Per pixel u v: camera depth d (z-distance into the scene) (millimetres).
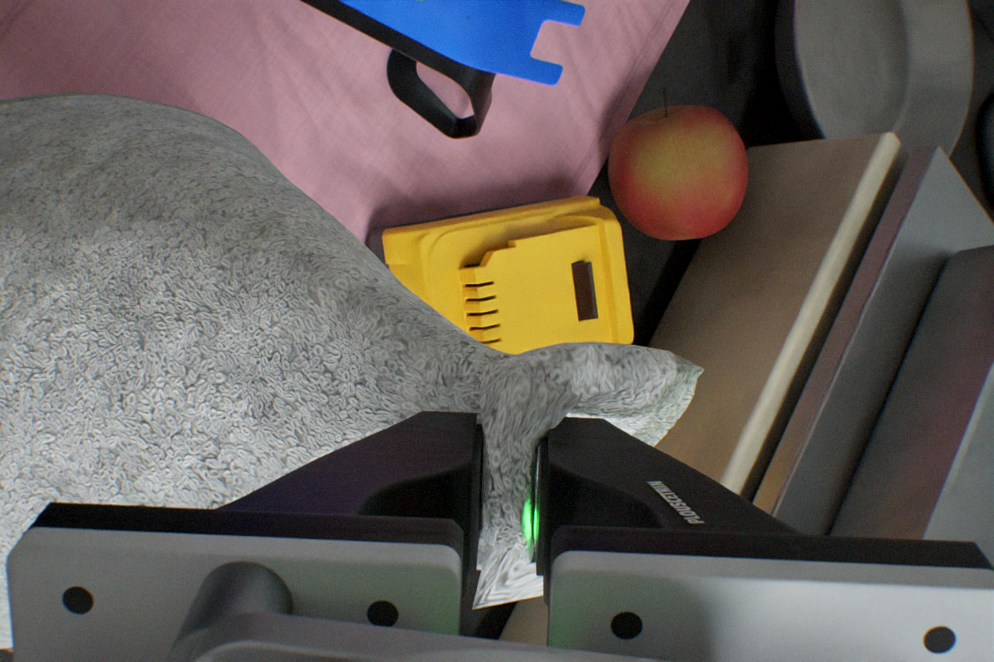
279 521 136
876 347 581
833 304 595
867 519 547
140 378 254
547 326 557
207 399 244
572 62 622
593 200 590
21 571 130
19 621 132
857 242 605
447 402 210
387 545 132
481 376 205
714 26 685
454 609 130
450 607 130
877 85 748
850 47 732
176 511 138
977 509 628
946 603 127
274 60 525
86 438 260
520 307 548
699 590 128
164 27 496
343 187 546
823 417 558
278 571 129
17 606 132
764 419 567
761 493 551
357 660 111
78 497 262
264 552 130
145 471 251
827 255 596
